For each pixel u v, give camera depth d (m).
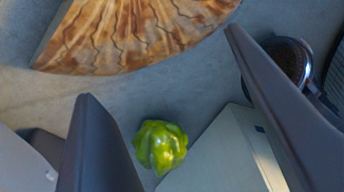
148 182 0.303
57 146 0.219
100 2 0.147
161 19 0.162
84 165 0.055
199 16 0.168
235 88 0.240
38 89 0.196
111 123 0.073
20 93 0.194
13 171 0.172
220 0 0.165
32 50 0.176
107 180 0.061
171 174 0.290
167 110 0.239
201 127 0.263
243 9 0.192
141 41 0.170
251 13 0.196
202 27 0.176
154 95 0.225
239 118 0.239
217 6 0.167
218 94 0.240
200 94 0.235
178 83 0.222
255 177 0.208
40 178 0.185
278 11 0.199
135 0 0.152
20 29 0.165
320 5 0.203
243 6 0.191
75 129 0.061
